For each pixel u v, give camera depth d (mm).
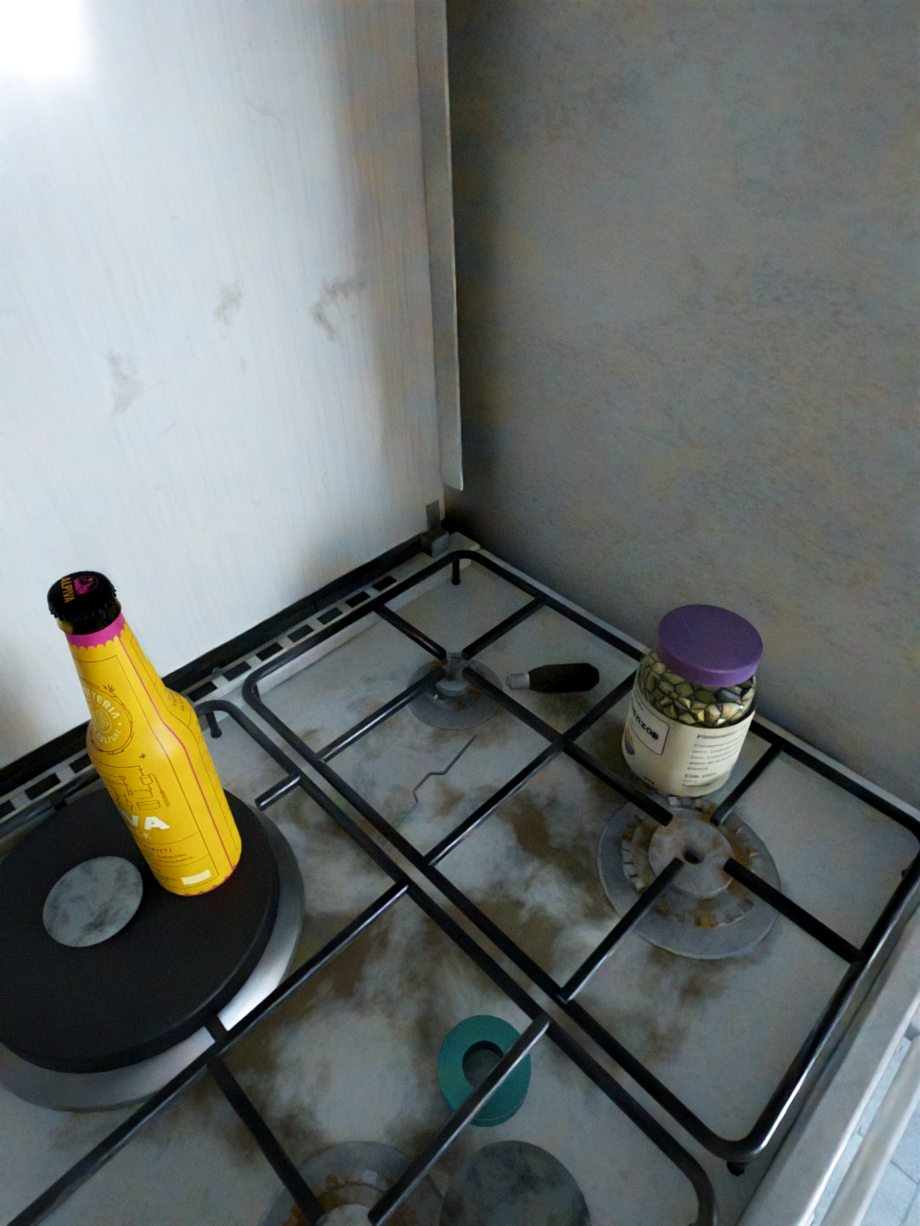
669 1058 430
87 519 484
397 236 557
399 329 597
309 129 474
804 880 511
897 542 477
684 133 451
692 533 591
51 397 436
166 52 400
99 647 331
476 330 653
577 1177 388
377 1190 374
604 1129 404
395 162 528
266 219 480
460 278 637
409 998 453
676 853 503
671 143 459
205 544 557
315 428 582
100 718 357
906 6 352
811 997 455
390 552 800
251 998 439
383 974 463
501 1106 398
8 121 366
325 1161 391
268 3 425
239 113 440
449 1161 392
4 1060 411
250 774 573
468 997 454
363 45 475
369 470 643
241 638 703
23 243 393
